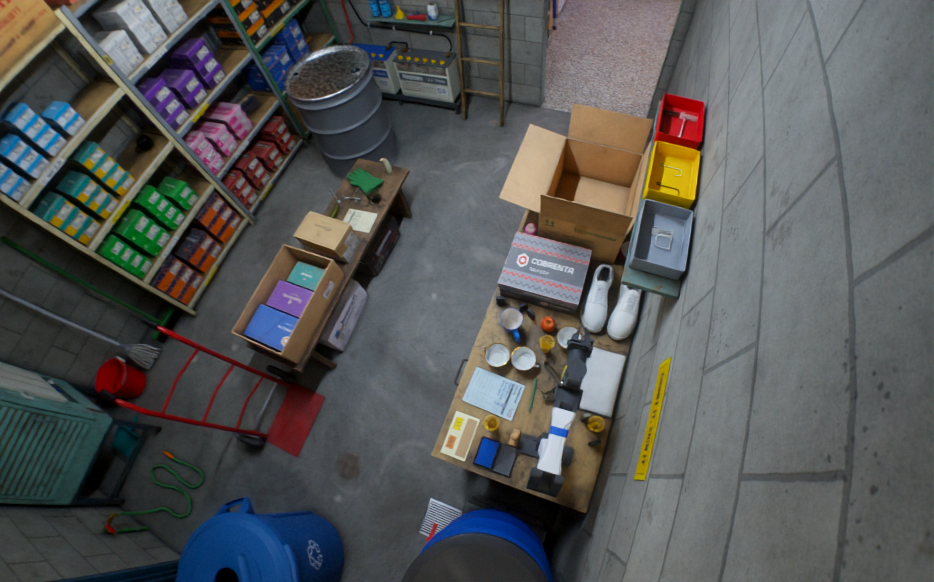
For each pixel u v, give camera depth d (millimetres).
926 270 278
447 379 2495
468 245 2906
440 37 3167
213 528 1548
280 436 2424
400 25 3182
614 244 1636
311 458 2355
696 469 638
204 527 1575
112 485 2360
